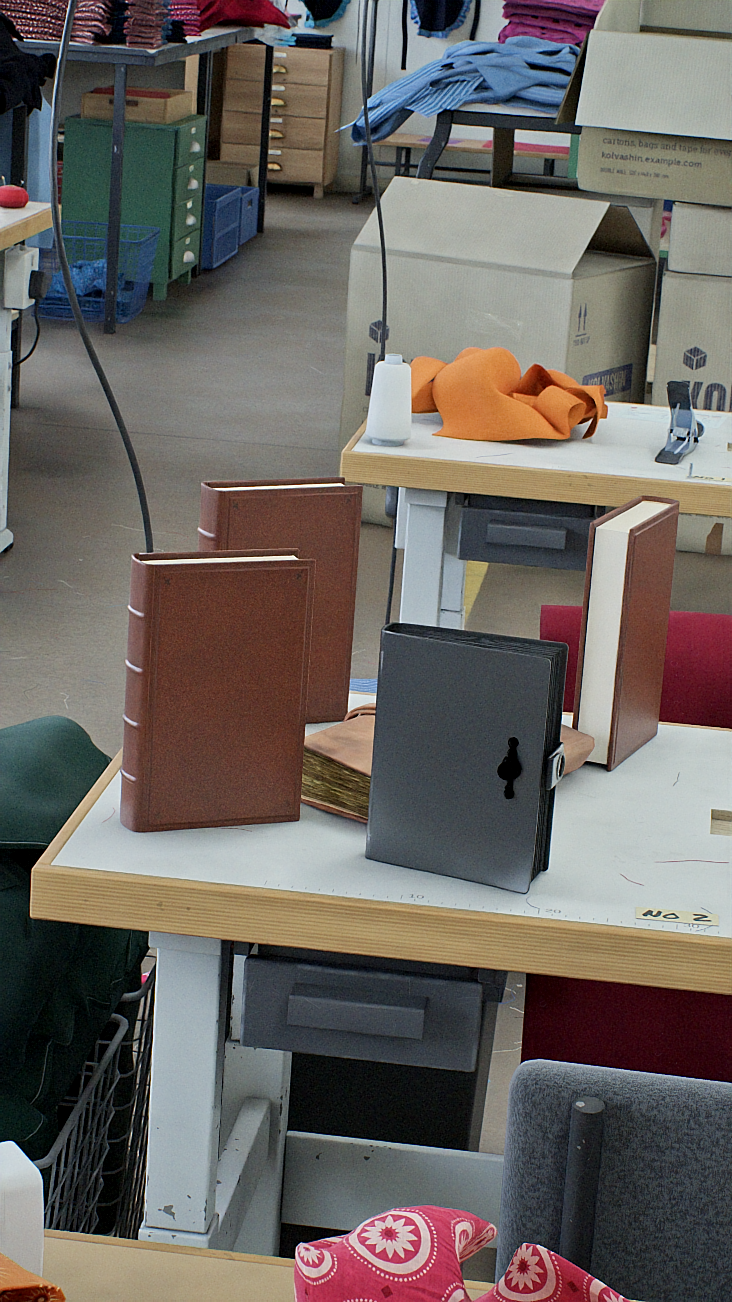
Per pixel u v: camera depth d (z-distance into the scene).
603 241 6.700
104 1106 2.617
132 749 2.159
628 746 2.436
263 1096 2.586
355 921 2.059
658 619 2.457
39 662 5.351
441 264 6.456
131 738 2.158
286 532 2.418
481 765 2.093
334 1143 2.627
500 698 2.076
